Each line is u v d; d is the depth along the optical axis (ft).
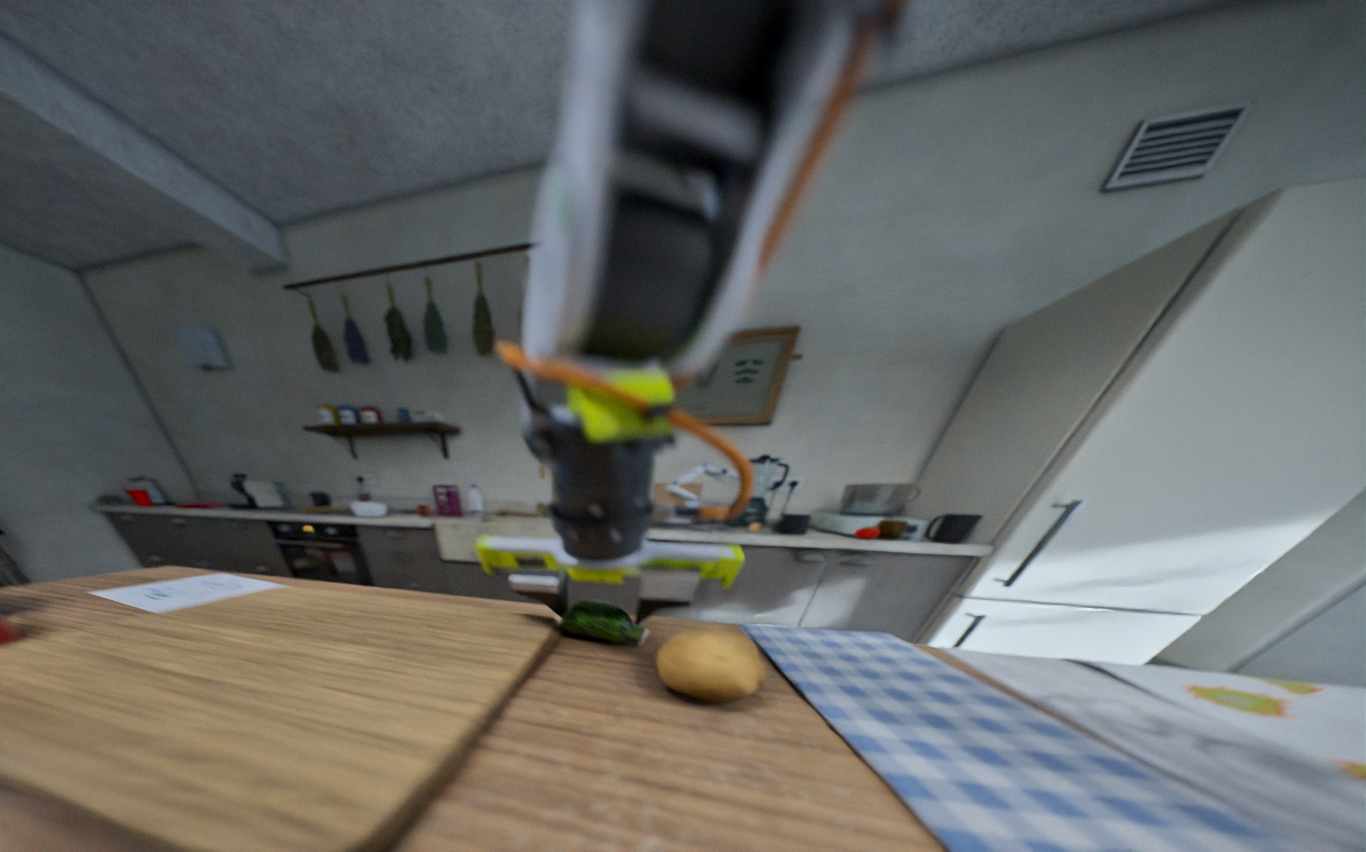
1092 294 3.043
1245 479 2.762
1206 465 2.778
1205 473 2.802
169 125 3.814
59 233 5.488
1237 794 0.495
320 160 4.180
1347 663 4.201
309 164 4.234
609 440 0.481
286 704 0.571
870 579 4.016
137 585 1.422
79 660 0.700
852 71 0.282
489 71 3.264
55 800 0.409
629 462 0.528
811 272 4.052
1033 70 3.076
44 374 6.325
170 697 0.583
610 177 0.323
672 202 0.340
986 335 3.952
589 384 0.421
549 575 0.828
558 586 0.835
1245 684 0.773
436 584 5.853
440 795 0.464
